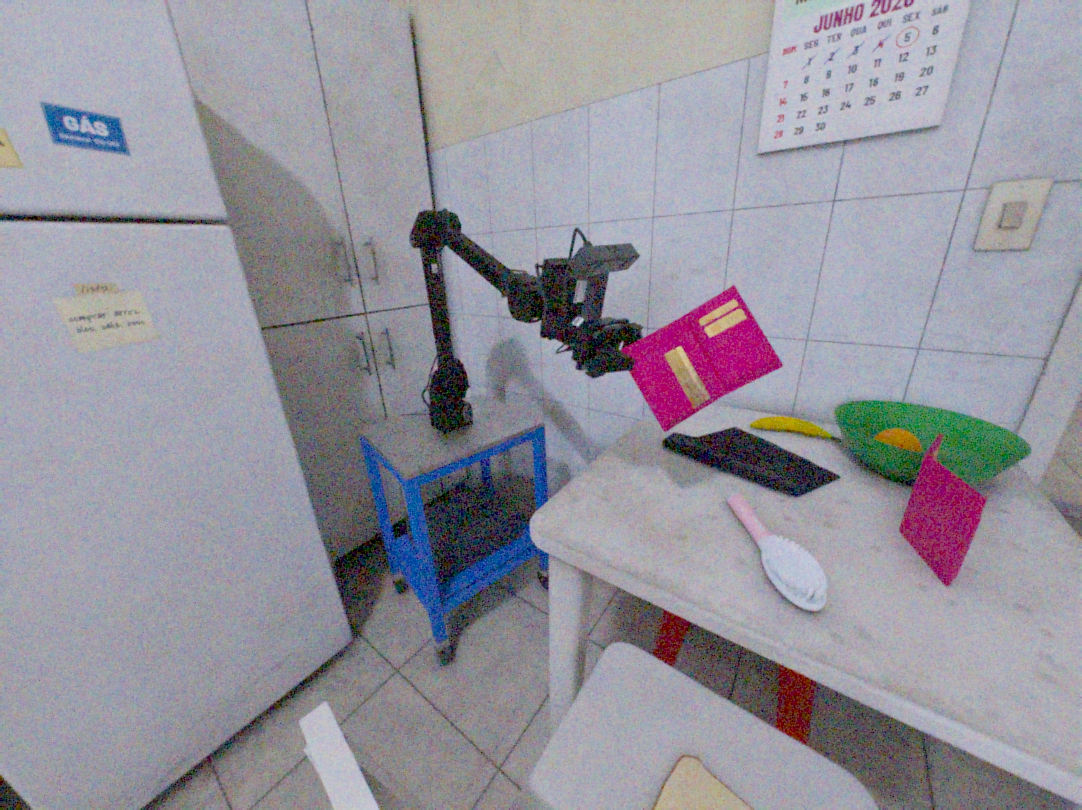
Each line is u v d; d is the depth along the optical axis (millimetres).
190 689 833
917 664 380
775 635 417
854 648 399
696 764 518
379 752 919
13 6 517
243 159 984
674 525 594
